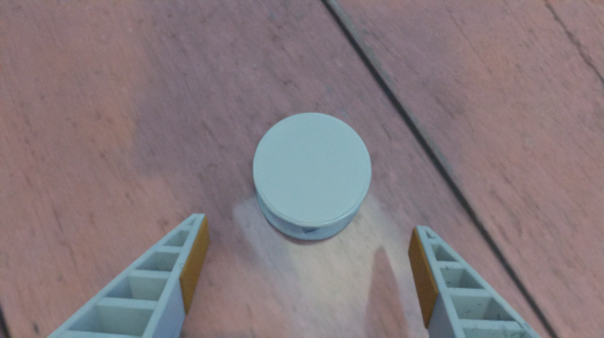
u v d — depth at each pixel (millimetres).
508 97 215
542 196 199
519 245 192
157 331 111
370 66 221
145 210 197
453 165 204
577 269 188
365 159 171
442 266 136
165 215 196
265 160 170
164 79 218
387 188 200
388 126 210
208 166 203
